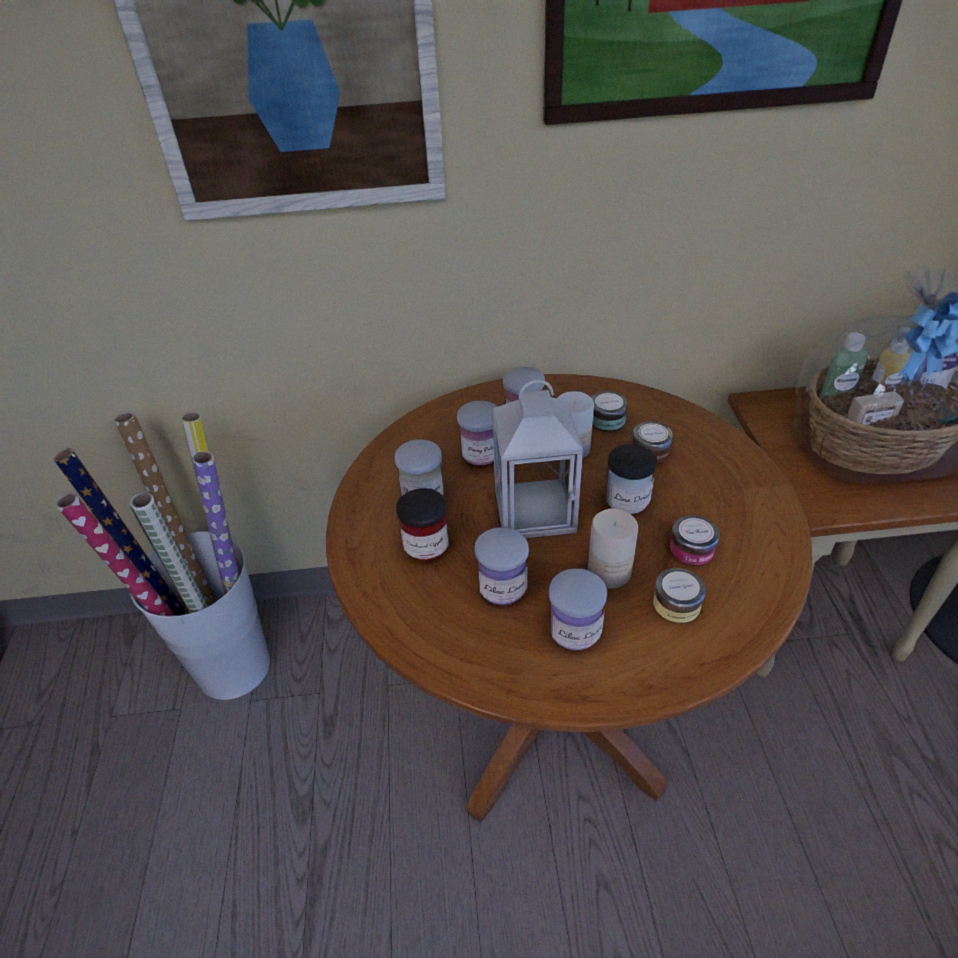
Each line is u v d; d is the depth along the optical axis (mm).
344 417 1773
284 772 1781
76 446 1752
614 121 1374
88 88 1253
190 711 1914
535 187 1443
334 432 1801
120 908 1575
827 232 1571
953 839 1603
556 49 1264
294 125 1313
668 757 1767
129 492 1864
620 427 1501
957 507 1478
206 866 1630
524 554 1127
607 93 1329
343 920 1539
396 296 1571
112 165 1339
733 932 1492
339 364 1671
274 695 1937
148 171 1352
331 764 1791
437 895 1567
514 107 1341
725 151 1433
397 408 1771
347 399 1739
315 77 1265
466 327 1640
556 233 1512
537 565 1246
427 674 1100
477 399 1596
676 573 1158
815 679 1902
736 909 1522
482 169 1410
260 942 1516
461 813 1691
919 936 1473
